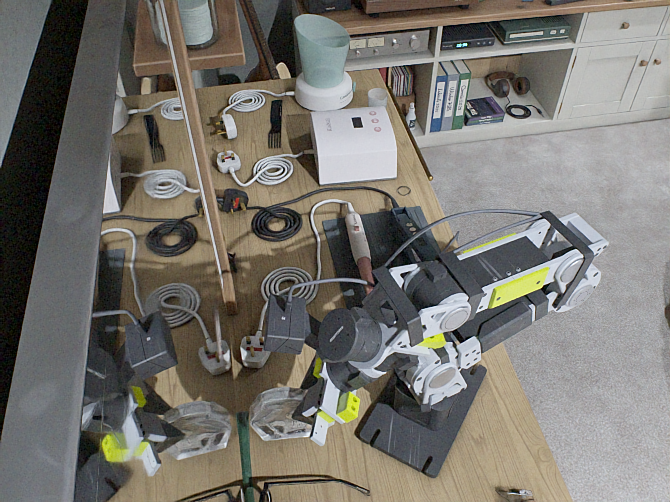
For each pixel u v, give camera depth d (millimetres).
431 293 726
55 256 236
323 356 718
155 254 373
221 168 1343
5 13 361
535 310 836
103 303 237
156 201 406
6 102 344
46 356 204
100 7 383
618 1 2279
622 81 2571
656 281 2121
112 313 249
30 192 363
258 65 1926
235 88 1598
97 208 255
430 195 1304
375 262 1171
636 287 2104
